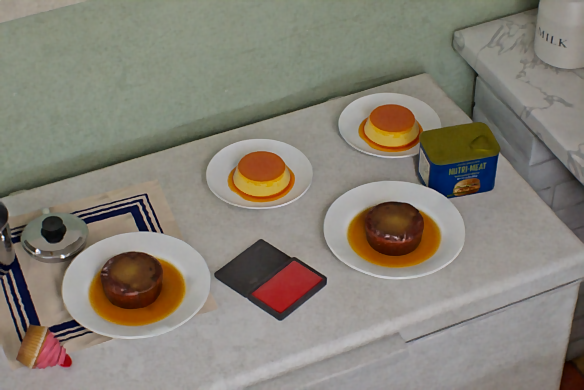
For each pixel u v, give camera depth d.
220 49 2.465
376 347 2.123
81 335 2.111
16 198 2.342
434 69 2.734
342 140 2.455
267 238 2.270
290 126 2.484
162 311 2.133
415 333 2.166
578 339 3.148
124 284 2.120
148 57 2.406
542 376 2.420
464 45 2.659
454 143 2.317
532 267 2.220
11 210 2.319
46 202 2.334
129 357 2.079
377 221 2.226
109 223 2.295
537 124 2.491
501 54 2.627
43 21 2.266
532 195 2.347
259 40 2.492
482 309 2.205
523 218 2.305
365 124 2.462
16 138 2.390
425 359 2.232
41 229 2.240
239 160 2.402
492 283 2.195
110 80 2.401
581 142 2.435
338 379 2.093
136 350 2.090
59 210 2.318
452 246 2.224
